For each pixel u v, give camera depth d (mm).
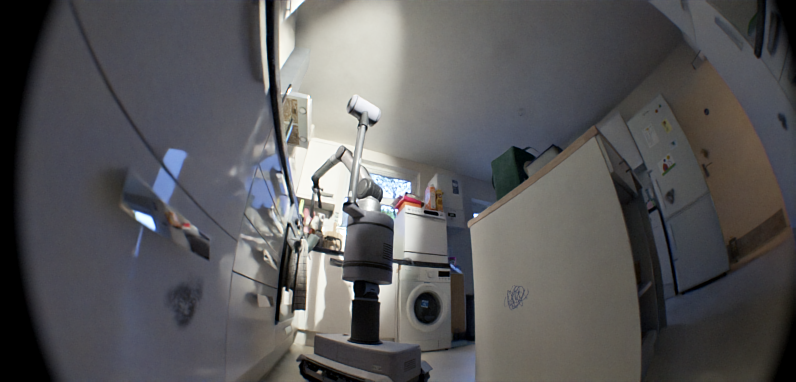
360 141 1315
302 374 845
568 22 1484
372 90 2461
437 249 2557
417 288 2140
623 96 2018
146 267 116
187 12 114
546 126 2805
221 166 321
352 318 1041
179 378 127
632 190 639
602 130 2246
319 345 970
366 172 1493
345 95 2502
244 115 382
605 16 1260
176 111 159
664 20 880
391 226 1266
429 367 1030
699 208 731
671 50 1096
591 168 624
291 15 1453
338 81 2319
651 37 1148
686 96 991
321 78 2258
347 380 738
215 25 181
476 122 2873
